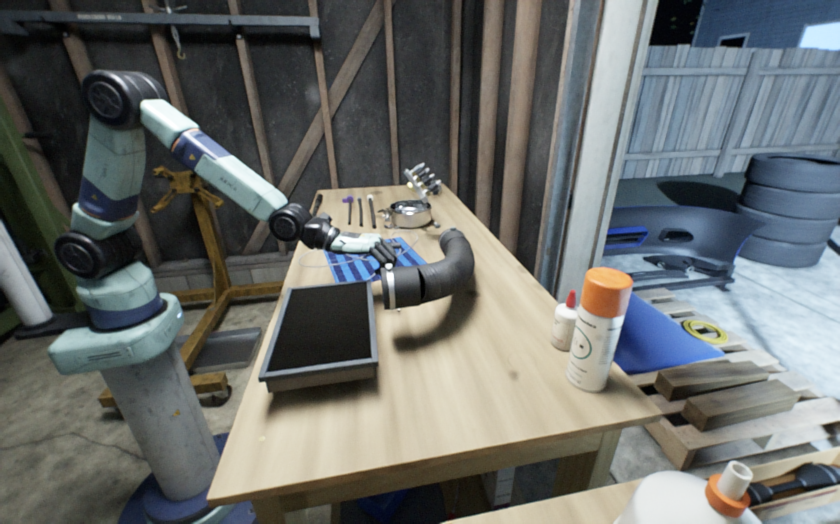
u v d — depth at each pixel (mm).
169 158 2152
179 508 1095
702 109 5271
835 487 1171
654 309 2064
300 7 1967
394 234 1222
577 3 912
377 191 1740
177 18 1748
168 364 969
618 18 934
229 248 2448
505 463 569
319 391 589
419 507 1035
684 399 1470
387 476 527
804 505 1182
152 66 1952
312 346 594
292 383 553
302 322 662
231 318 2248
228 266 2412
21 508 1232
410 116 2315
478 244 1136
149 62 1943
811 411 1414
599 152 1084
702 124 5374
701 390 1461
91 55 1884
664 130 5297
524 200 1702
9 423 1550
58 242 777
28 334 838
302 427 526
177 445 1037
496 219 2090
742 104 5211
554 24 1326
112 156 702
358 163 2374
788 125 5670
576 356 575
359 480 519
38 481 1317
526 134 1602
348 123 2261
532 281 916
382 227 1285
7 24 1629
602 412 545
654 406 554
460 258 756
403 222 1253
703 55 4930
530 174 1616
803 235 2665
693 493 362
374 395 580
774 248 2761
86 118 1994
